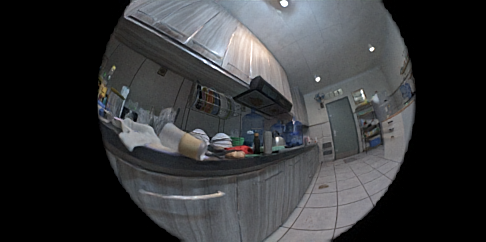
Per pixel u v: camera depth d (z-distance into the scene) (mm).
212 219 125
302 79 2875
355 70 2126
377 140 1045
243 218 199
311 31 1445
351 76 2433
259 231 177
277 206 370
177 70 676
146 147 106
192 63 637
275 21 1373
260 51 1559
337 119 2563
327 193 629
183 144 183
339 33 1274
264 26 1481
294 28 1459
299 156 868
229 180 266
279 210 363
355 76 2360
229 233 104
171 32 418
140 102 382
